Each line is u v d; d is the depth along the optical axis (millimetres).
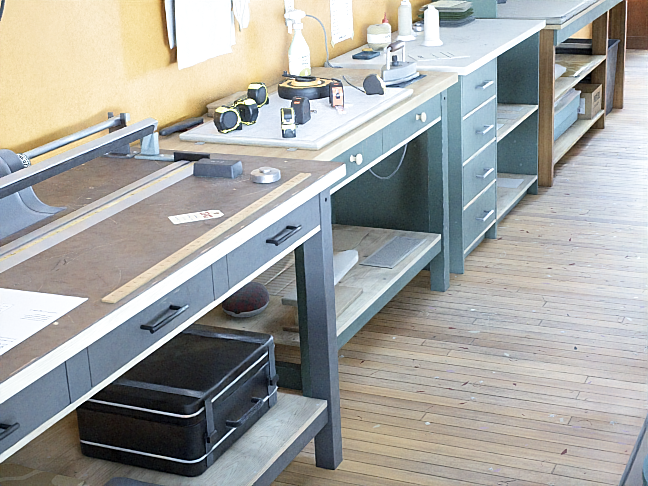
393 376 3891
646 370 3845
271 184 2944
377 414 3640
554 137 6241
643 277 4639
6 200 2773
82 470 2951
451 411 3636
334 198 4718
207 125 3634
